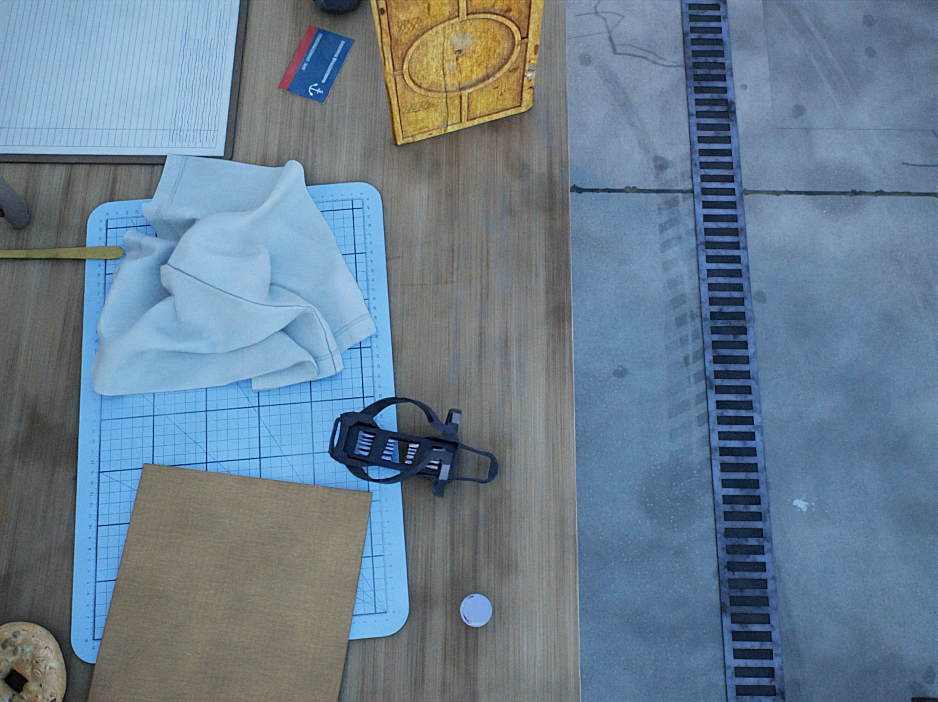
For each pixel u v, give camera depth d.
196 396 0.900
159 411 0.896
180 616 0.834
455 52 0.873
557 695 0.821
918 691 1.632
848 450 1.762
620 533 1.714
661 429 1.774
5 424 0.895
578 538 1.711
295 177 0.940
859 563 1.699
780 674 1.637
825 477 1.747
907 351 1.822
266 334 0.888
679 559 1.700
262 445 0.886
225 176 0.972
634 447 1.763
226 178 0.971
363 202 0.964
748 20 2.056
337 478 0.876
